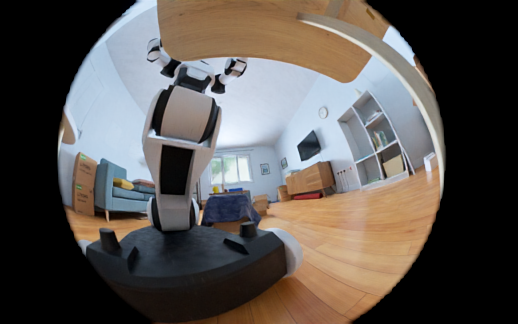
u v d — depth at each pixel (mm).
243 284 122
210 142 282
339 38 144
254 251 191
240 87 2134
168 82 1526
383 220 228
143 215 1241
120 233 312
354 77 292
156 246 186
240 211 954
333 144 1926
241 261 158
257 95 2417
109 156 905
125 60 528
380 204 394
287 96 2511
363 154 1221
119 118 1102
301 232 615
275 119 3402
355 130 1329
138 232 238
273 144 5154
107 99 625
